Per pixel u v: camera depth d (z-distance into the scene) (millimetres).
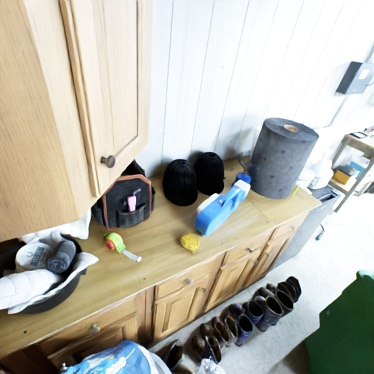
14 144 356
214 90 1233
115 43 443
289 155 1181
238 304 1673
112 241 897
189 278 997
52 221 477
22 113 337
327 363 1302
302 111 1808
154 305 1004
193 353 1436
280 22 1196
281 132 1171
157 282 851
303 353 1527
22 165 380
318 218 1742
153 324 1139
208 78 1168
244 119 1501
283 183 1293
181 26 948
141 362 759
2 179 377
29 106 337
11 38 286
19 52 297
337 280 2032
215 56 1114
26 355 726
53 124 368
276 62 1349
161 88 1066
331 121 2175
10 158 364
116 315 850
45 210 453
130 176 888
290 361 1479
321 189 1706
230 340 1398
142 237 1005
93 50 384
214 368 874
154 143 1235
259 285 1883
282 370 1434
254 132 1641
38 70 317
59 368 862
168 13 893
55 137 381
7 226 431
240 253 1167
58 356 803
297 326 1662
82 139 449
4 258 745
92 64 390
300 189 1499
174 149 1336
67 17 326
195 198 1248
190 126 1296
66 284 700
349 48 1643
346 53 1659
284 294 1530
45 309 705
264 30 1172
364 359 1074
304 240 1945
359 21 1525
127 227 1037
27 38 293
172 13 902
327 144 2446
